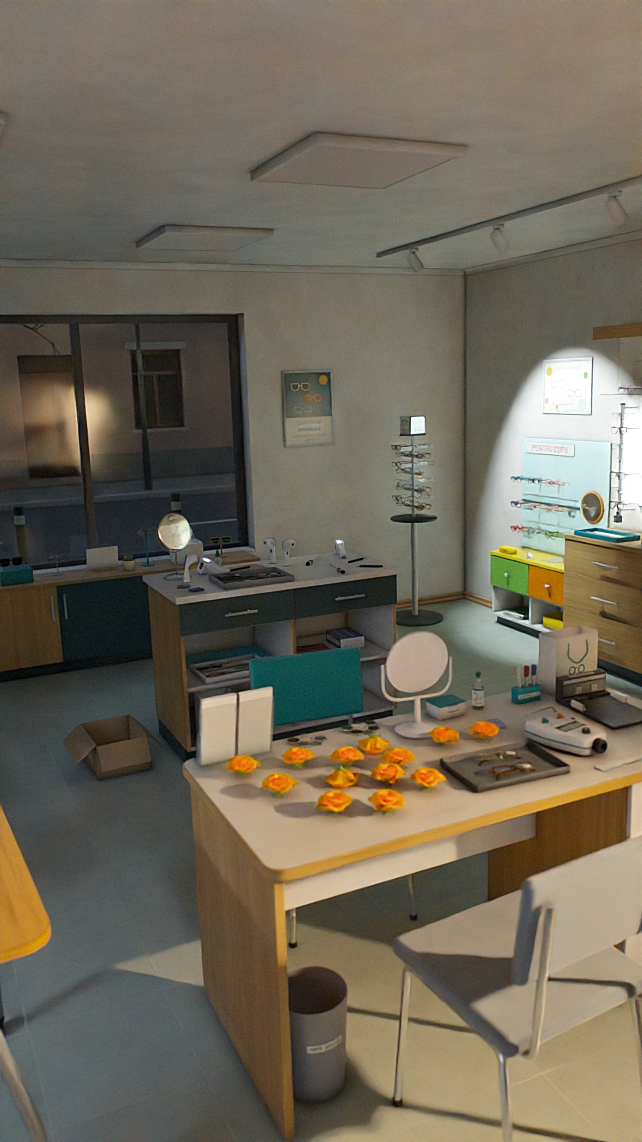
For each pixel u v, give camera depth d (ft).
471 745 8.705
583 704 9.568
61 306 18.940
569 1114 7.338
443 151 10.484
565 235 17.778
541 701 9.810
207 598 13.711
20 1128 7.392
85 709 17.054
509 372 21.743
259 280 20.656
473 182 12.633
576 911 5.948
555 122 9.766
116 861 11.521
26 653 18.739
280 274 20.843
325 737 9.028
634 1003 6.796
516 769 8.002
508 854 9.912
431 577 24.052
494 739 8.829
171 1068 7.986
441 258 20.544
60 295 18.894
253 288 20.628
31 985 9.170
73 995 8.996
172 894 10.726
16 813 12.934
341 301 21.601
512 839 9.291
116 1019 8.632
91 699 17.594
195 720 15.318
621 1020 8.380
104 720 14.948
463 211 14.816
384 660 15.790
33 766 14.539
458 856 9.024
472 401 23.249
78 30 6.814
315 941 9.727
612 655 17.689
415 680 9.014
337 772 7.922
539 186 13.059
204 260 19.499
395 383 22.596
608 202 13.059
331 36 7.110
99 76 7.830
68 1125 7.405
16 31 6.792
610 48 7.591
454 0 6.513
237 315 21.033
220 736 8.377
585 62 7.912
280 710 10.567
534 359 20.859
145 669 19.353
